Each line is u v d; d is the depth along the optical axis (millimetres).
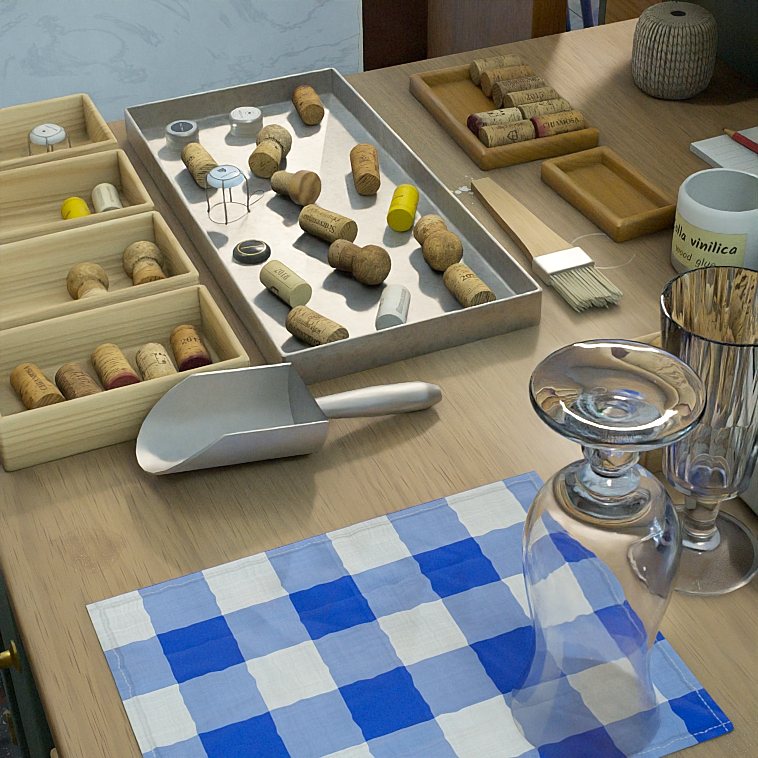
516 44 1482
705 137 1320
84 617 861
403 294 1082
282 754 779
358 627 850
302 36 1782
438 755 776
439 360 1058
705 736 784
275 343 1025
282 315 1097
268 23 1755
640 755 775
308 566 891
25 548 908
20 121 1300
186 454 957
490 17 1611
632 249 1173
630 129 1334
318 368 1031
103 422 972
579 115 1299
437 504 933
